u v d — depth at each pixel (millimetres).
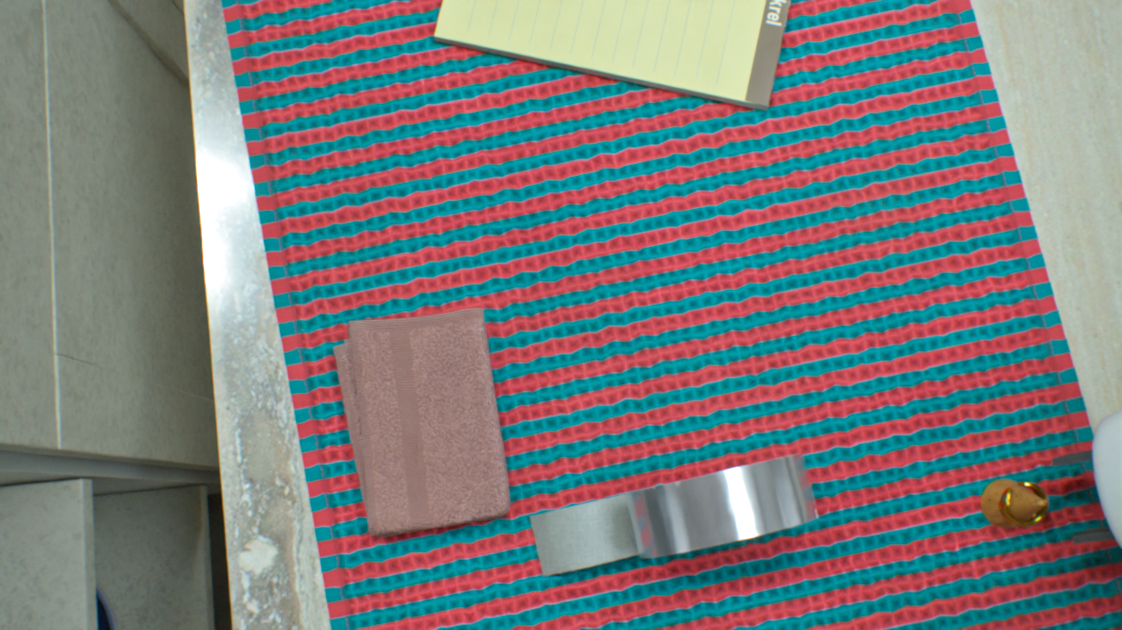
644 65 651
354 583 616
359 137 655
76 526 764
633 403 629
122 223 841
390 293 640
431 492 607
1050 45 661
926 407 627
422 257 643
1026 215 643
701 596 613
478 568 616
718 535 530
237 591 618
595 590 614
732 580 614
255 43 664
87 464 771
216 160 656
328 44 664
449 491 607
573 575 615
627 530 606
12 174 658
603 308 638
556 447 626
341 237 646
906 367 630
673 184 648
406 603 614
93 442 732
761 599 612
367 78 660
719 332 635
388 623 612
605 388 631
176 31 996
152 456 834
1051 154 651
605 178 649
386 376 618
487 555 617
